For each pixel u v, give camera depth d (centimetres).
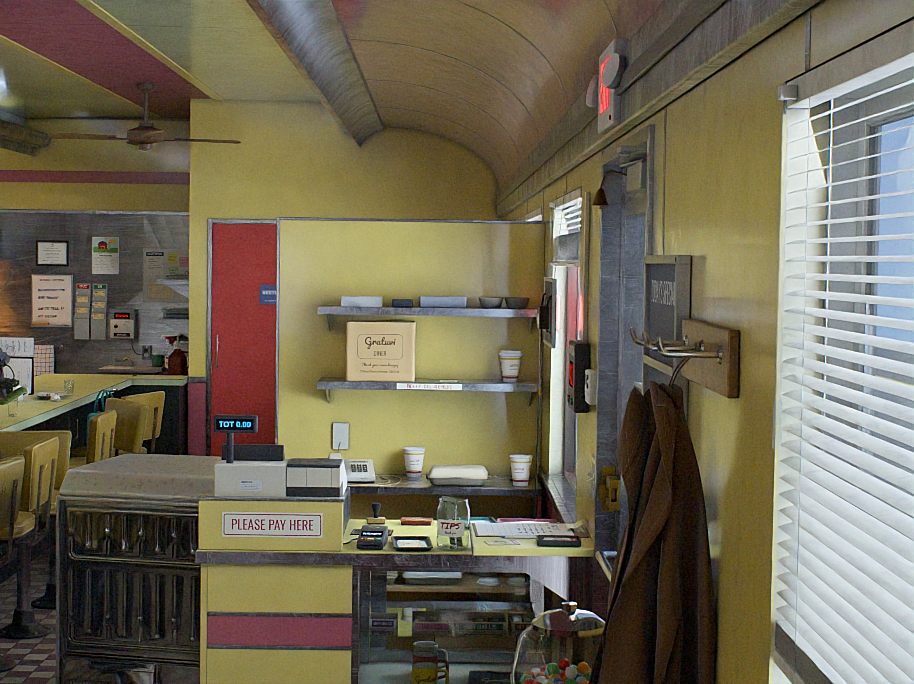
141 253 1300.4
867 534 173.8
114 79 1013.6
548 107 599.7
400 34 649.7
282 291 668.1
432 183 1135.7
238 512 479.7
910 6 151.0
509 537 449.5
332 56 700.9
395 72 789.4
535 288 669.2
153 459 650.1
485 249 668.1
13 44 843.6
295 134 1133.0
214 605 482.3
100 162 1294.4
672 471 252.3
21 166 1293.8
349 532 514.5
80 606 611.0
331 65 723.0
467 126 970.4
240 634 482.8
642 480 259.7
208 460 649.6
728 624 240.1
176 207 1296.9
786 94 198.2
